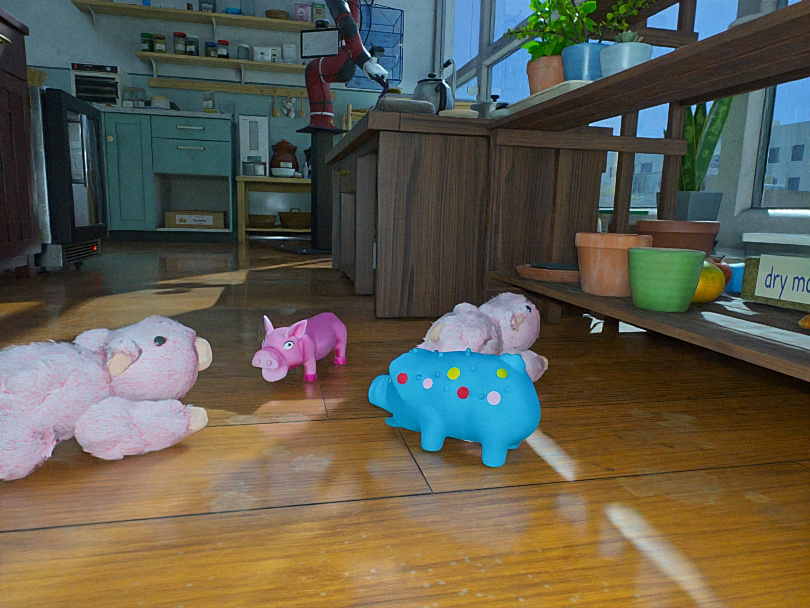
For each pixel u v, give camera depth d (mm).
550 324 1349
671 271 772
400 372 622
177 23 4094
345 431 668
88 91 3844
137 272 2135
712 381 915
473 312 824
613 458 614
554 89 997
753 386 894
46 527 456
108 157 3617
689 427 711
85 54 3999
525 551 441
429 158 1316
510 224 1388
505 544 449
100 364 586
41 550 426
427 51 4521
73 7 3935
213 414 711
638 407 781
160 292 1671
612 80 793
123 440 570
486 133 1324
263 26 4160
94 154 2315
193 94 4196
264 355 788
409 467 579
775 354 560
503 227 1385
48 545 432
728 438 679
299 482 541
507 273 1239
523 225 1396
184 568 409
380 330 1231
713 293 860
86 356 580
